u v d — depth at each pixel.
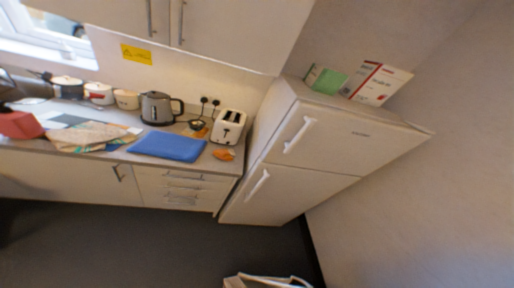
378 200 0.956
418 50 0.920
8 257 0.885
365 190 1.052
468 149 0.677
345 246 1.065
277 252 1.286
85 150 0.666
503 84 0.641
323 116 0.512
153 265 1.020
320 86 0.671
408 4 0.766
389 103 1.080
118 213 1.208
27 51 0.885
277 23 0.566
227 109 1.013
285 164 0.708
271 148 0.625
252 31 0.582
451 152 0.723
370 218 0.968
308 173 0.770
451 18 0.811
